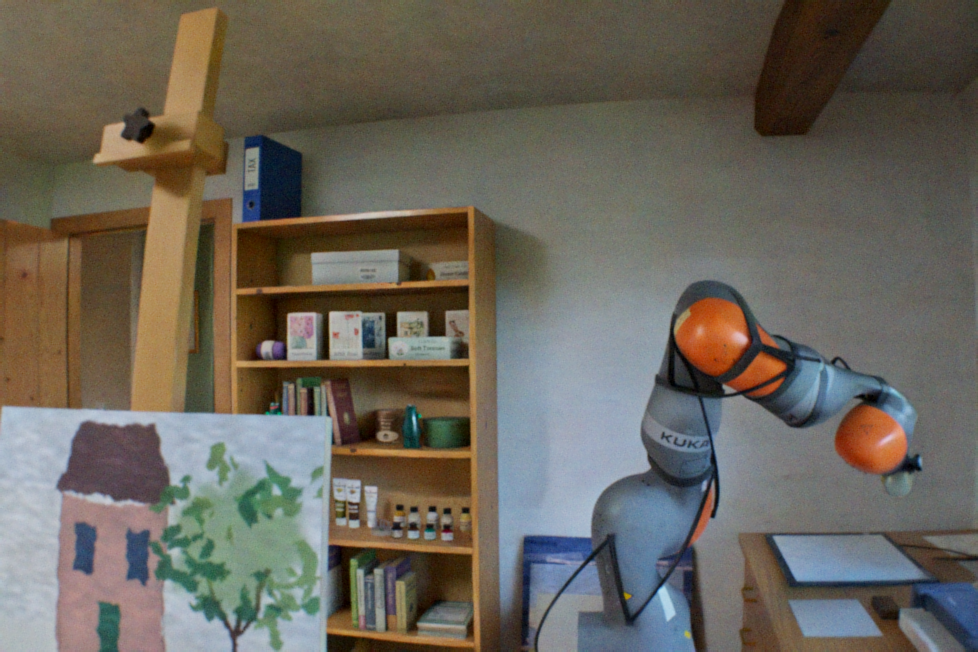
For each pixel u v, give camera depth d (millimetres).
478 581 2346
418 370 2702
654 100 2551
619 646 1344
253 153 2535
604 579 1368
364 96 2491
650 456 1360
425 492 2693
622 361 2571
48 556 840
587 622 1393
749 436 2474
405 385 2712
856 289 2398
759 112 2339
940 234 2333
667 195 2541
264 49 2037
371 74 2285
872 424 1230
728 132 2495
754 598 1866
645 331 2555
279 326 2828
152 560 805
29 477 864
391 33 1975
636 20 1904
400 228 2655
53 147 2844
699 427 1241
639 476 1391
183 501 807
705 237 2512
